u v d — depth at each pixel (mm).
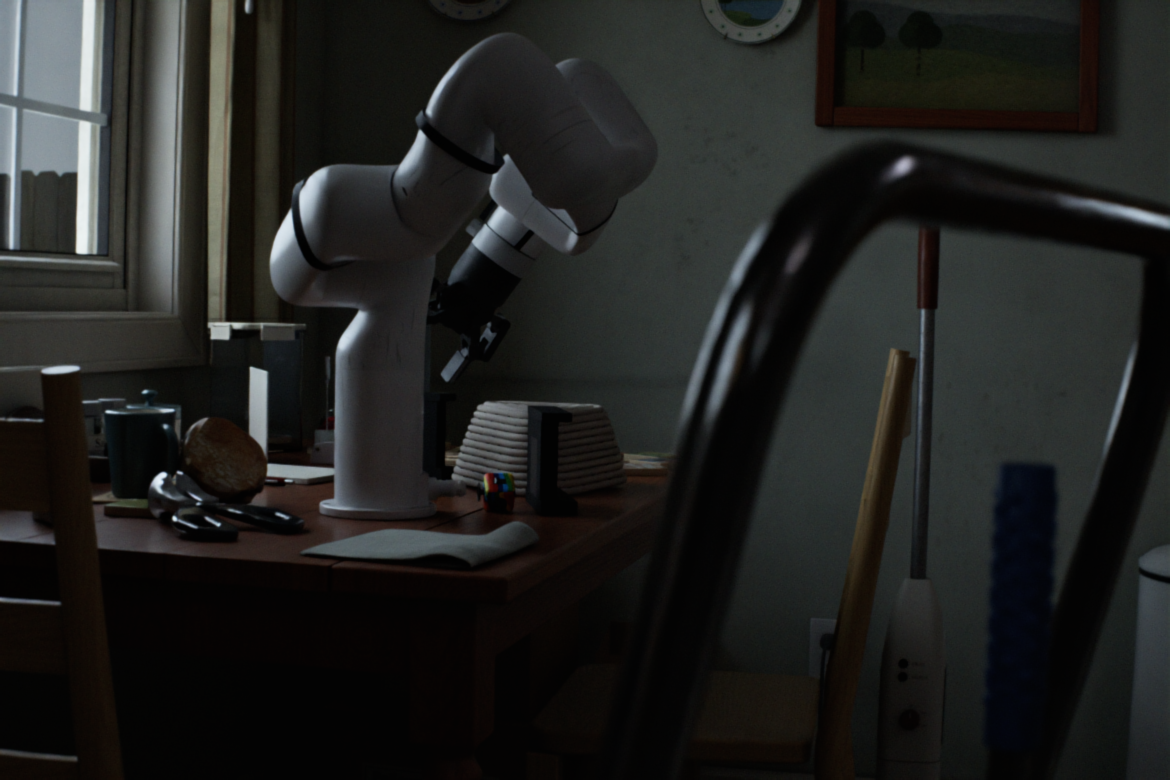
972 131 2848
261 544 1506
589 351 3033
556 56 3023
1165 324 611
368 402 1705
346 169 1593
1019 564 492
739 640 2990
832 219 373
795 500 2954
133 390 2465
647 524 2204
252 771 2901
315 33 3081
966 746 2898
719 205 2963
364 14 3109
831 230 372
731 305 371
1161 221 553
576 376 3041
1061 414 2834
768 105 2933
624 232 3007
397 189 1588
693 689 384
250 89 2562
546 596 1708
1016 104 2820
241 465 1770
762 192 2943
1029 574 491
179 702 2633
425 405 2107
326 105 3136
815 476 2943
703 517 373
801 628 2961
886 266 2896
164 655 2581
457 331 1985
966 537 2883
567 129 1490
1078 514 2834
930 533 2898
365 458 1708
